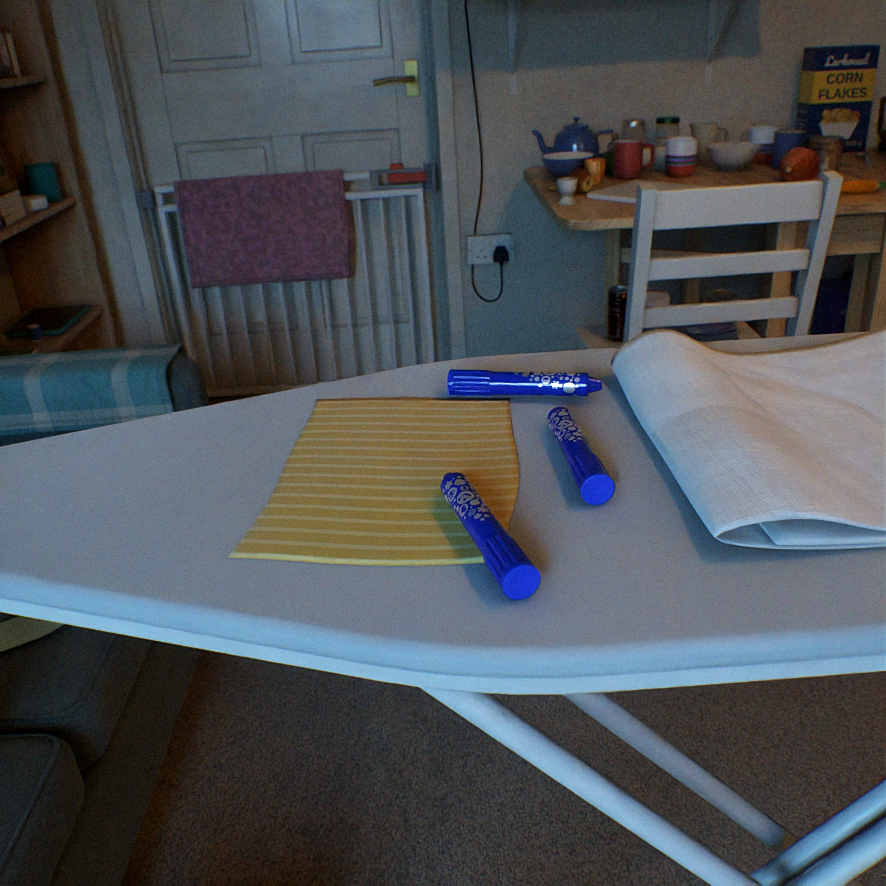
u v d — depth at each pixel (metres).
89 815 1.041
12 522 0.470
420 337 2.882
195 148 2.592
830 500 0.415
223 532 0.448
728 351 0.643
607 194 2.011
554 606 0.376
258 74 2.496
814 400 0.537
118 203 2.566
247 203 2.555
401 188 2.555
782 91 2.493
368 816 1.348
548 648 0.352
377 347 2.892
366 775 1.423
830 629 0.353
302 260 2.640
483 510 0.420
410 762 1.444
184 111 2.534
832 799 1.324
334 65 2.493
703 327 1.790
